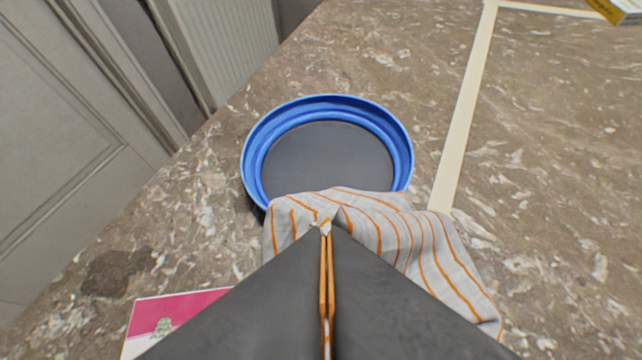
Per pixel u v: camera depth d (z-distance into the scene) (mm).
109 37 808
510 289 222
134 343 198
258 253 253
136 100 981
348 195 243
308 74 405
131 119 1042
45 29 740
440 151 308
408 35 449
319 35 466
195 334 54
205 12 985
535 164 290
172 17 890
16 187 797
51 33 753
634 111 323
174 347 51
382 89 375
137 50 906
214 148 332
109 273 251
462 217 261
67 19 751
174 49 952
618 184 270
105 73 892
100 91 912
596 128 312
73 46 807
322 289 72
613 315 208
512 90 357
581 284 221
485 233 250
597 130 310
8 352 219
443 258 222
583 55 390
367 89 377
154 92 992
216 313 61
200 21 975
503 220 256
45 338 223
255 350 50
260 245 257
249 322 58
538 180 278
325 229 113
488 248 242
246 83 402
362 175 290
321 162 302
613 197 263
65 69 808
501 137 314
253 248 256
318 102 334
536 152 298
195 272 247
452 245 227
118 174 1066
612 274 224
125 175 1095
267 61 432
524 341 202
